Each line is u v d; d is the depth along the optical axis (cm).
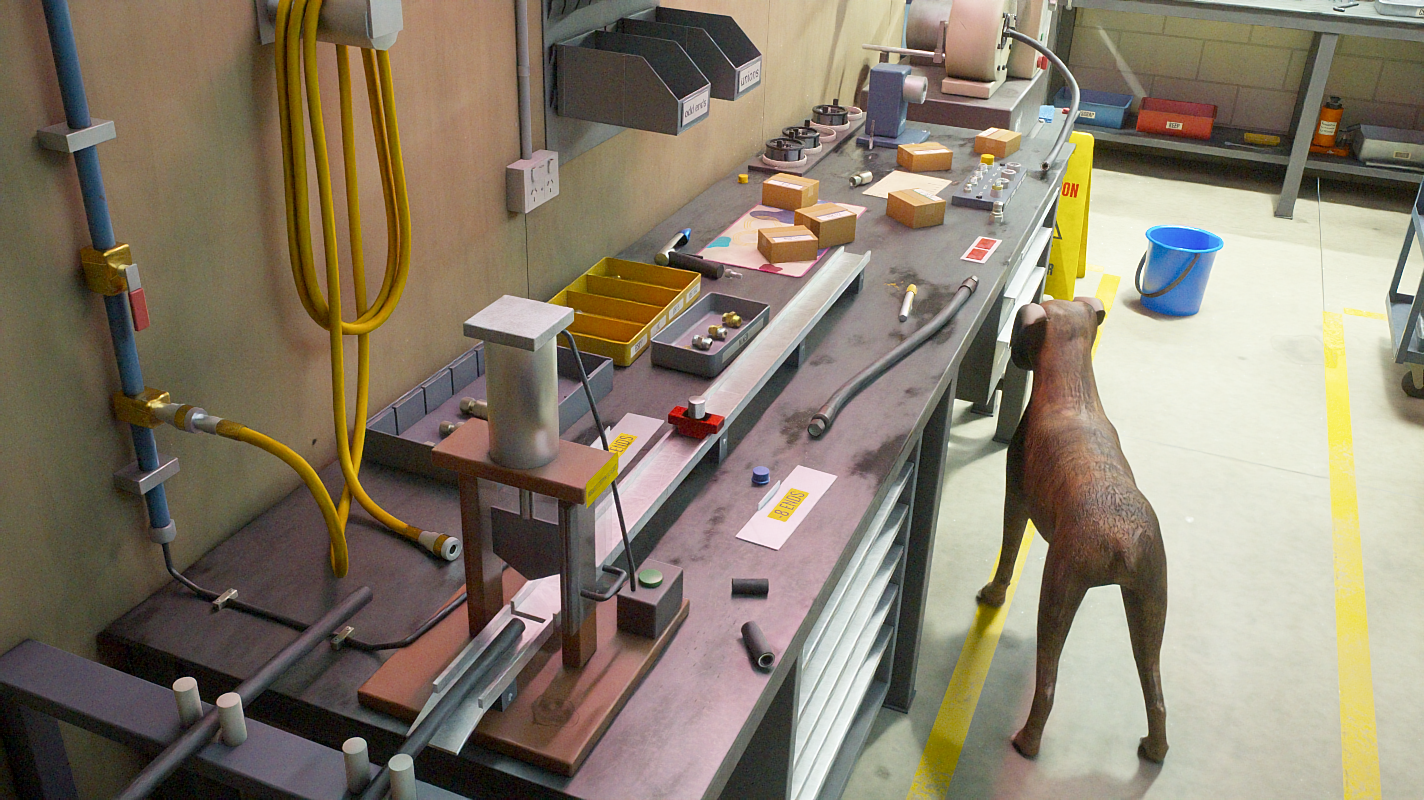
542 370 123.0
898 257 257.0
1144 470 361.0
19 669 131.3
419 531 160.5
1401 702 275.5
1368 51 587.3
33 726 133.8
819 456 184.5
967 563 317.1
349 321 178.0
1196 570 317.5
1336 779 254.0
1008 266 267.0
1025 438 276.0
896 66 326.0
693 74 220.8
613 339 217.0
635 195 259.4
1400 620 301.8
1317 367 425.7
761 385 192.9
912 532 247.8
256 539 161.3
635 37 222.2
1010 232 272.4
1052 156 315.7
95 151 127.2
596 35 225.0
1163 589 243.9
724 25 242.2
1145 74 629.9
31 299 127.8
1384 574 318.6
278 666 130.6
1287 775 254.6
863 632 234.7
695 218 273.9
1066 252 459.0
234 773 119.7
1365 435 383.9
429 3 180.0
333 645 142.4
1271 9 527.7
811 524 168.4
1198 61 617.8
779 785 188.0
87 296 134.3
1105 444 259.0
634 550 161.8
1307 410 397.4
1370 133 589.7
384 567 156.8
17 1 119.4
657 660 142.7
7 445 128.8
